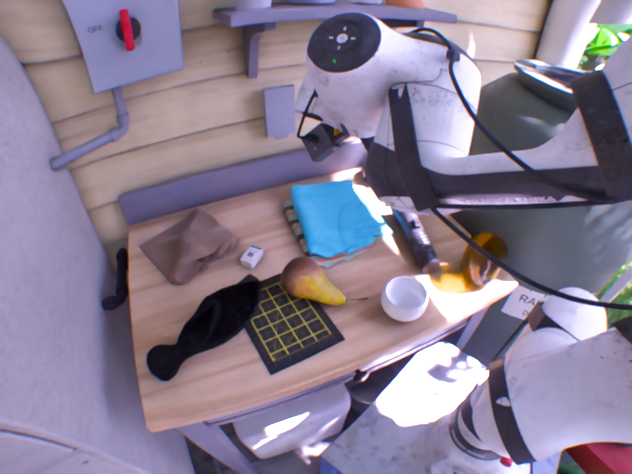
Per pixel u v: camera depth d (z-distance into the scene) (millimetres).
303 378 490
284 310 582
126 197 704
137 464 478
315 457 1094
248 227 747
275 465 1064
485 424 282
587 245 563
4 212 341
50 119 541
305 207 748
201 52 614
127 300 850
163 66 528
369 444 567
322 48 282
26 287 350
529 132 556
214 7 562
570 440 240
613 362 226
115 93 539
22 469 329
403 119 296
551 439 241
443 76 285
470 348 910
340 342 538
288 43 676
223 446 620
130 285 614
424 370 687
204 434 541
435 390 649
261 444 923
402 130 295
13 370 288
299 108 443
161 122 669
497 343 829
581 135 180
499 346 835
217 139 757
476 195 257
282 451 1079
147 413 424
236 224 755
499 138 629
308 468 1059
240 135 775
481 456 428
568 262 593
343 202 771
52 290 419
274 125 740
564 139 191
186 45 593
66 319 439
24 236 374
